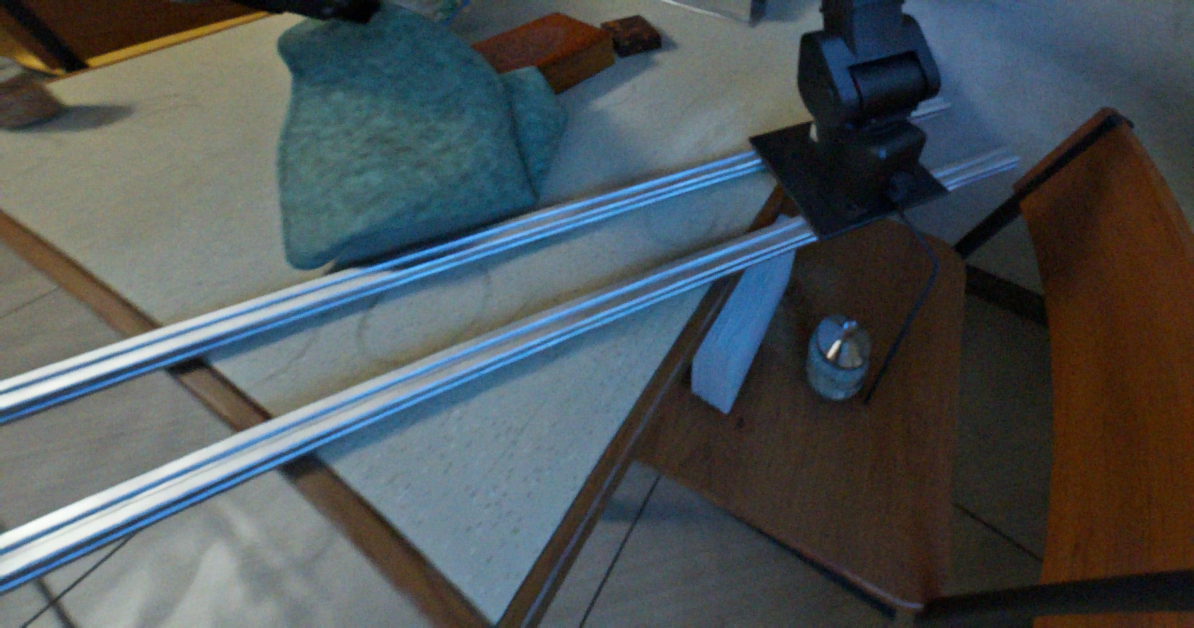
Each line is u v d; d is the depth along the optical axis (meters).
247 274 0.397
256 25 0.690
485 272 0.400
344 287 0.370
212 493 0.293
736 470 0.518
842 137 0.417
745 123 0.557
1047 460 0.873
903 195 0.434
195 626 0.717
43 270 0.402
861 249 0.725
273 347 0.355
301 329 0.365
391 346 0.356
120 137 0.513
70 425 0.882
